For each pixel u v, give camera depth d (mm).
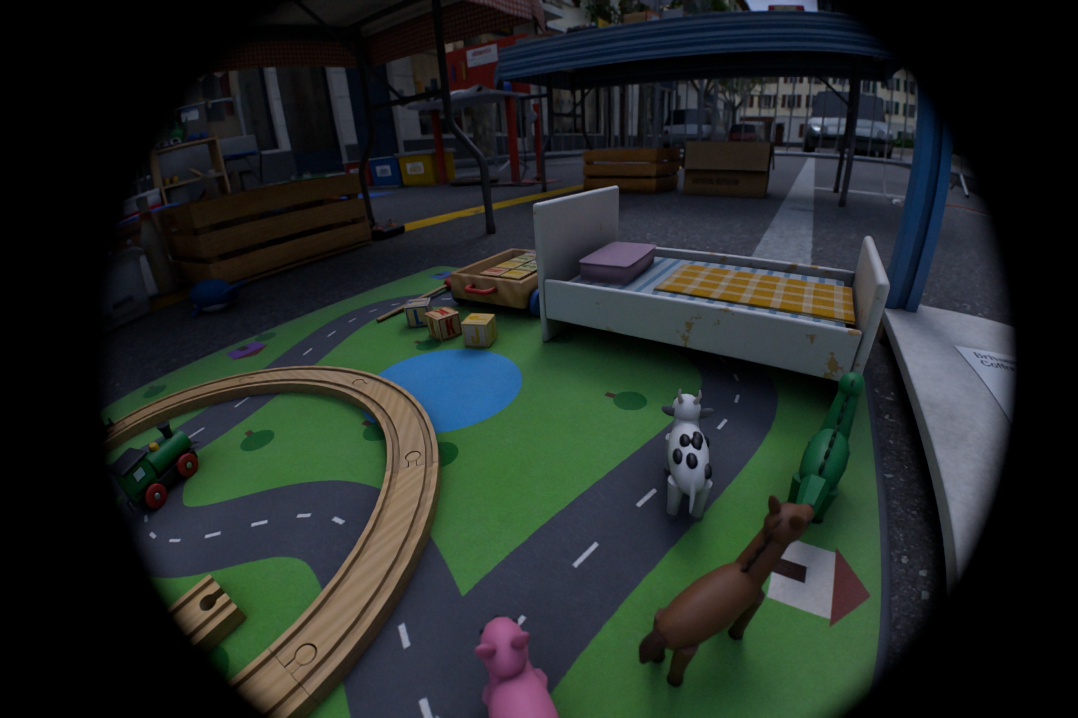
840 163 1885
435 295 700
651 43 1546
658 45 1538
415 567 239
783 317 340
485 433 355
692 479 238
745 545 241
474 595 223
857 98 1389
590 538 255
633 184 1946
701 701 167
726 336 374
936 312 449
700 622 155
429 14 1173
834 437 250
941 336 391
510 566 239
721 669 179
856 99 1392
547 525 265
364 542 245
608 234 579
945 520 201
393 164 3453
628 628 202
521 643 152
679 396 278
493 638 156
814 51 1726
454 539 258
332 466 324
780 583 216
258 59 1063
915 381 319
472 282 588
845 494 268
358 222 1131
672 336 406
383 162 3503
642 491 287
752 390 392
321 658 179
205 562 237
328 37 1176
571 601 218
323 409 400
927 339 387
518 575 234
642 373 432
